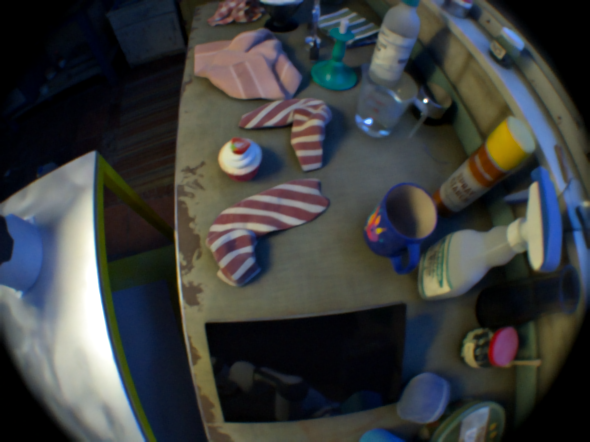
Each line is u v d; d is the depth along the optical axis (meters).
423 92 0.470
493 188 0.437
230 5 0.602
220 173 0.467
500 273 0.419
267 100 0.525
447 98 0.471
